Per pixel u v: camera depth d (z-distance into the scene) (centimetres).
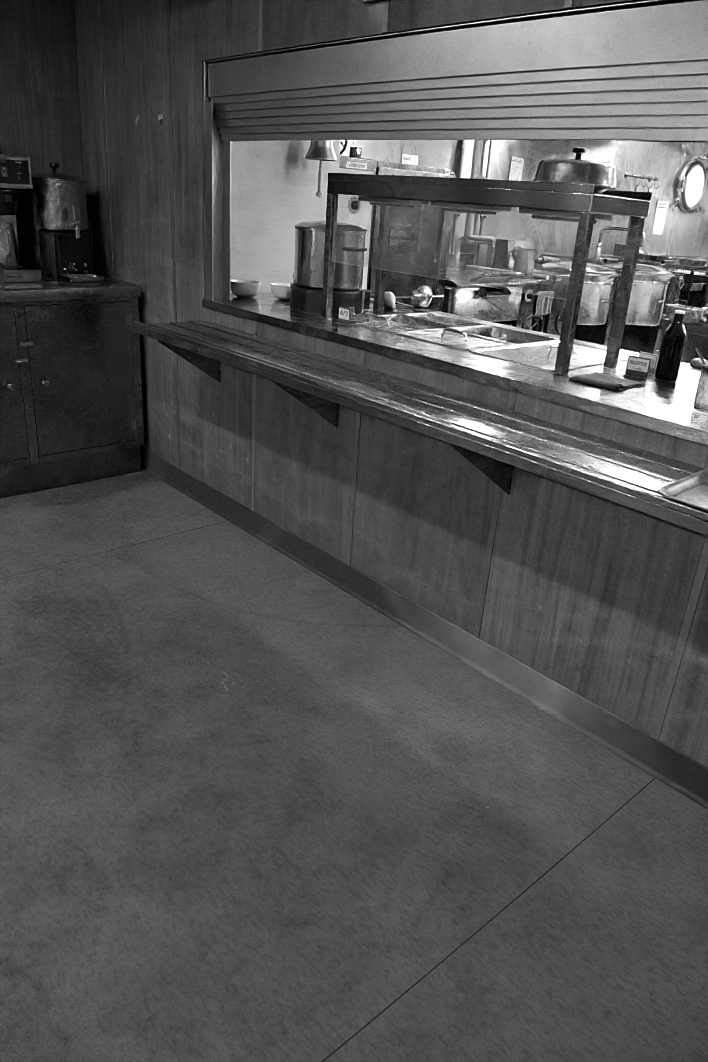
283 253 339.6
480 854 167.4
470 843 170.1
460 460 221.6
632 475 159.7
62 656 226.1
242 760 190.3
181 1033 126.6
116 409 350.1
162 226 316.2
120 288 328.9
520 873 163.1
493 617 225.8
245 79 257.4
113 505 334.0
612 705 200.7
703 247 791.8
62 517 318.6
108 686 214.3
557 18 170.5
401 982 138.1
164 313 331.0
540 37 174.7
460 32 190.4
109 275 362.5
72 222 334.1
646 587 185.4
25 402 320.8
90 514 323.4
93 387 338.9
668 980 141.3
